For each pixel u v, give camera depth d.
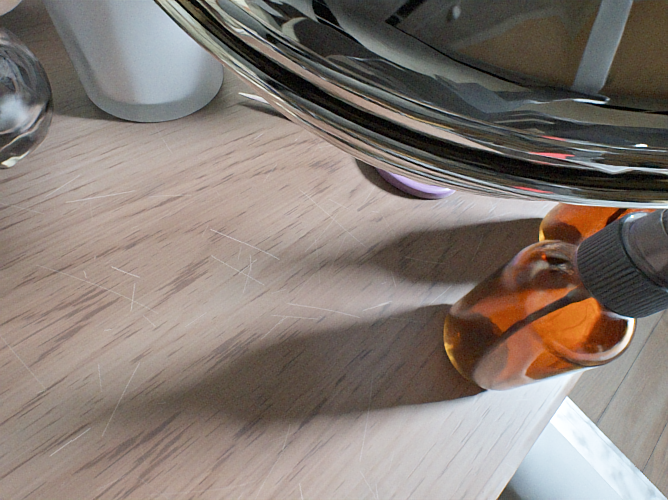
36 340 0.149
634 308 0.097
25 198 0.179
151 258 0.173
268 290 0.174
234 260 0.179
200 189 0.196
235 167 0.207
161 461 0.135
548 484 0.668
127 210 0.184
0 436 0.132
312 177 0.211
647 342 1.117
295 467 0.140
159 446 0.137
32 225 0.173
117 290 0.164
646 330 1.138
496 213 0.218
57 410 0.138
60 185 0.185
